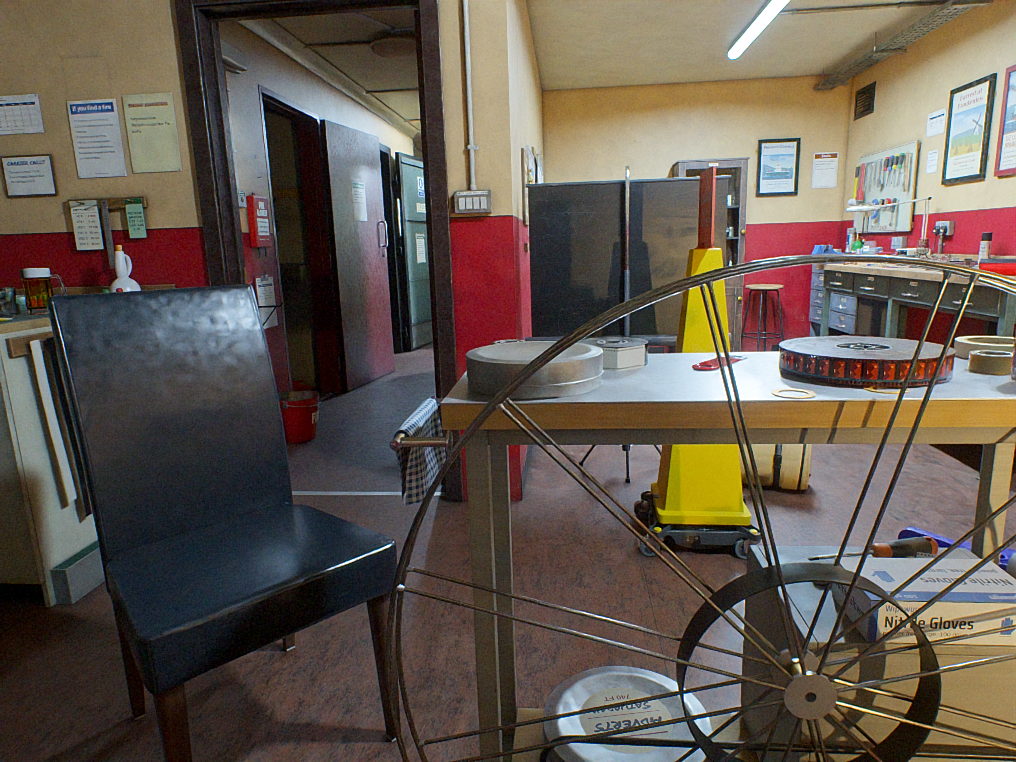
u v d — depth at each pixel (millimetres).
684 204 2786
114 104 2563
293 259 5023
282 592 1181
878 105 4934
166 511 1449
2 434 1901
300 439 3705
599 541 2356
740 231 5413
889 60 4757
